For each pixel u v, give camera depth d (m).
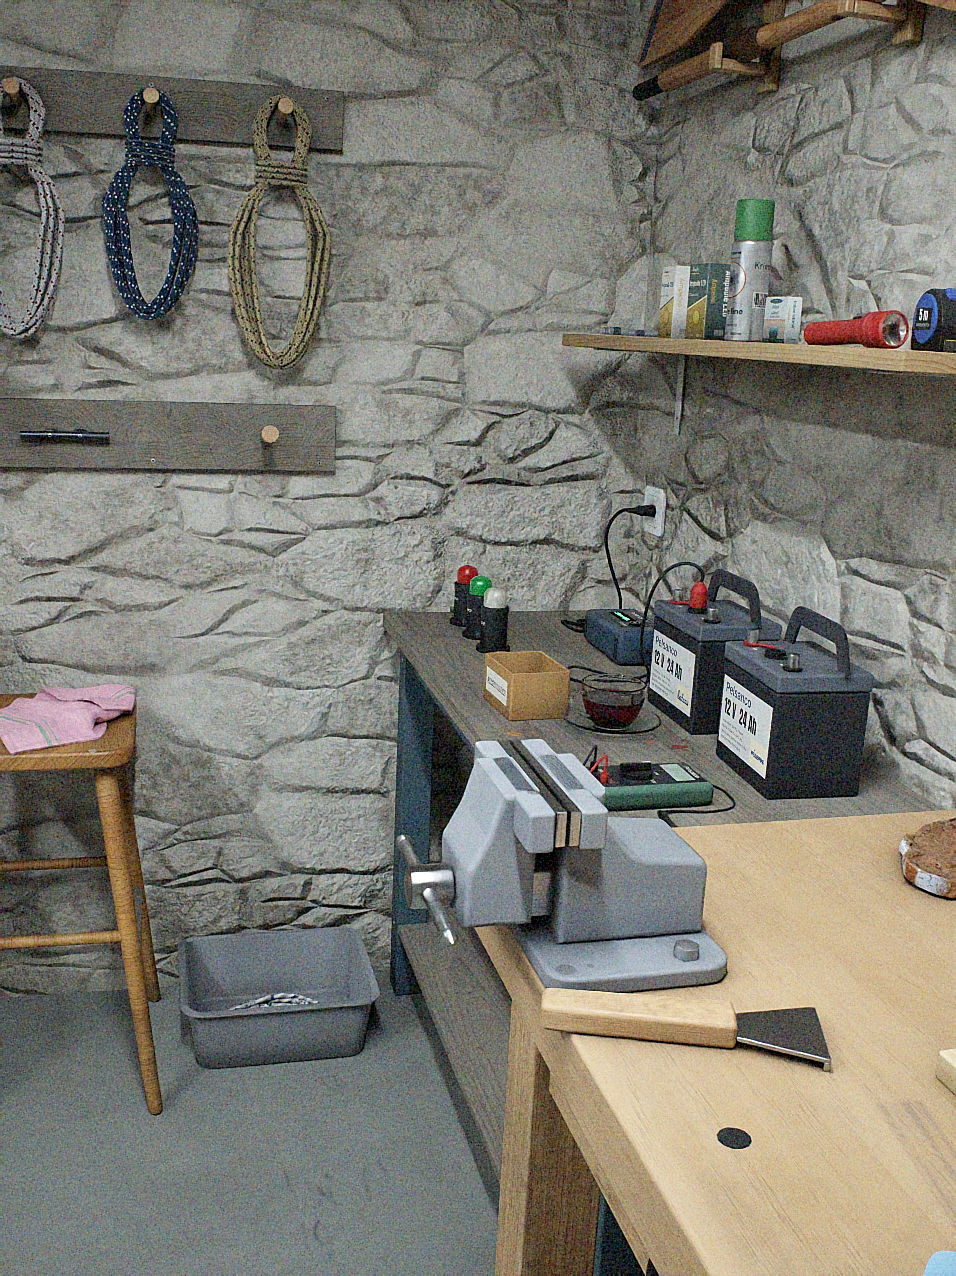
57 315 2.135
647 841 0.868
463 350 2.325
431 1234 1.832
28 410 2.141
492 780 0.825
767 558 1.929
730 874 0.995
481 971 2.298
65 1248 1.759
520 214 2.288
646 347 1.866
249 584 2.334
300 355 2.186
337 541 2.355
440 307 2.294
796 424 1.832
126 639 2.302
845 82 1.674
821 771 1.501
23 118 2.024
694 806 1.467
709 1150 0.649
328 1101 2.145
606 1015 0.749
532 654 1.870
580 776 0.840
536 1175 1.019
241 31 2.094
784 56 1.836
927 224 1.503
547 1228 1.035
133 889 2.312
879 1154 0.650
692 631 1.716
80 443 2.176
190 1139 2.021
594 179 2.305
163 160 2.053
